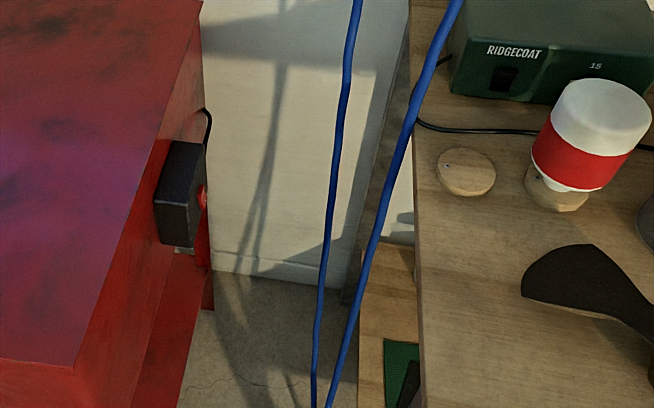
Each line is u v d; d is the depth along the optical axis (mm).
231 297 1530
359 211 1309
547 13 700
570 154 572
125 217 628
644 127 543
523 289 554
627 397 515
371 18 940
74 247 605
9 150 688
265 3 952
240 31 1001
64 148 690
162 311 1291
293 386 1391
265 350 1443
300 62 1029
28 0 873
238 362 1425
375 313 1224
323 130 1142
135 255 694
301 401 1370
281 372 1411
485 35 674
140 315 754
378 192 1167
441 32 635
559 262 585
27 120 718
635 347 543
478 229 618
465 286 576
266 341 1457
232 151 1232
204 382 1395
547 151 594
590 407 509
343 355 1019
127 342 710
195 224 799
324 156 1196
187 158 778
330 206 969
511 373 525
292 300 1526
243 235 1456
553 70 686
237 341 1457
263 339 1460
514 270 588
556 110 577
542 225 622
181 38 821
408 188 1225
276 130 1164
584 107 555
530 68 689
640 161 679
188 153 784
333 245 1422
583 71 681
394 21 937
